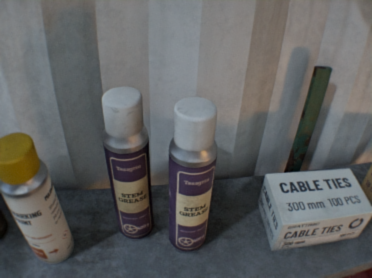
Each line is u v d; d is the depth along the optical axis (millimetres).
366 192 549
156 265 428
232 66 448
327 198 452
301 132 536
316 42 480
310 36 472
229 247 460
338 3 434
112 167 367
